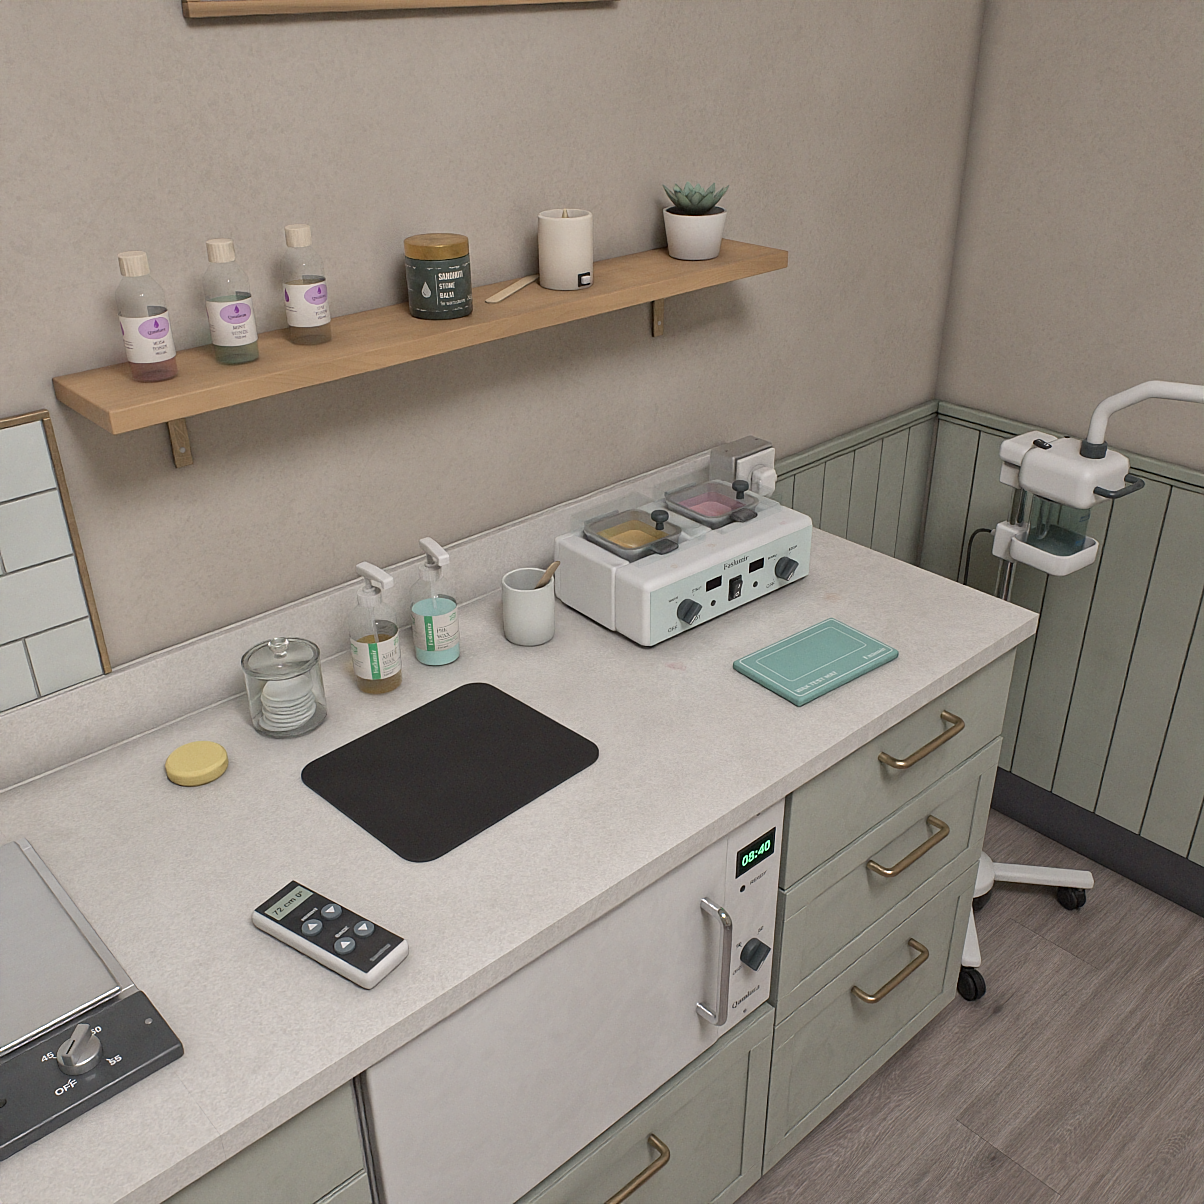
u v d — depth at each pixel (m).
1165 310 2.010
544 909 1.154
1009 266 2.193
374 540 1.578
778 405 2.067
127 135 1.192
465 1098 1.160
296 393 1.423
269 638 1.500
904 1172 1.854
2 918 1.128
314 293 1.289
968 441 2.371
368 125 1.364
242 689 1.500
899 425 2.318
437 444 1.593
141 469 1.325
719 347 1.909
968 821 1.792
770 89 1.783
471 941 1.118
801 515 1.708
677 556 1.596
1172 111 1.899
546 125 1.531
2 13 1.083
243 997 1.060
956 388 2.361
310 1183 1.055
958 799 1.737
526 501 1.740
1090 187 2.035
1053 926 2.319
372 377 1.487
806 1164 1.868
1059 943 2.279
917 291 2.232
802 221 1.938
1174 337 2.013
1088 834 2.470
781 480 2.135
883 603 1.692
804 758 1.367
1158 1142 1.895
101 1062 0.979
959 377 2.348
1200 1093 1.976
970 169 2.187
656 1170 1.410
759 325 1.957
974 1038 2.082
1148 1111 1.946
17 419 1.206
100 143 1.178
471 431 1.624
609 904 1.191
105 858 1.228
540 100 1.512
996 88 2.101
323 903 1.134
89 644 1.347
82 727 1.369
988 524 2.400
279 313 1.371
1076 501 1.818
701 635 1.618
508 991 1.146
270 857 1.226
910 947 1.812
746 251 1.710
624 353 1.770
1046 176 2.086
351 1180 1.093
